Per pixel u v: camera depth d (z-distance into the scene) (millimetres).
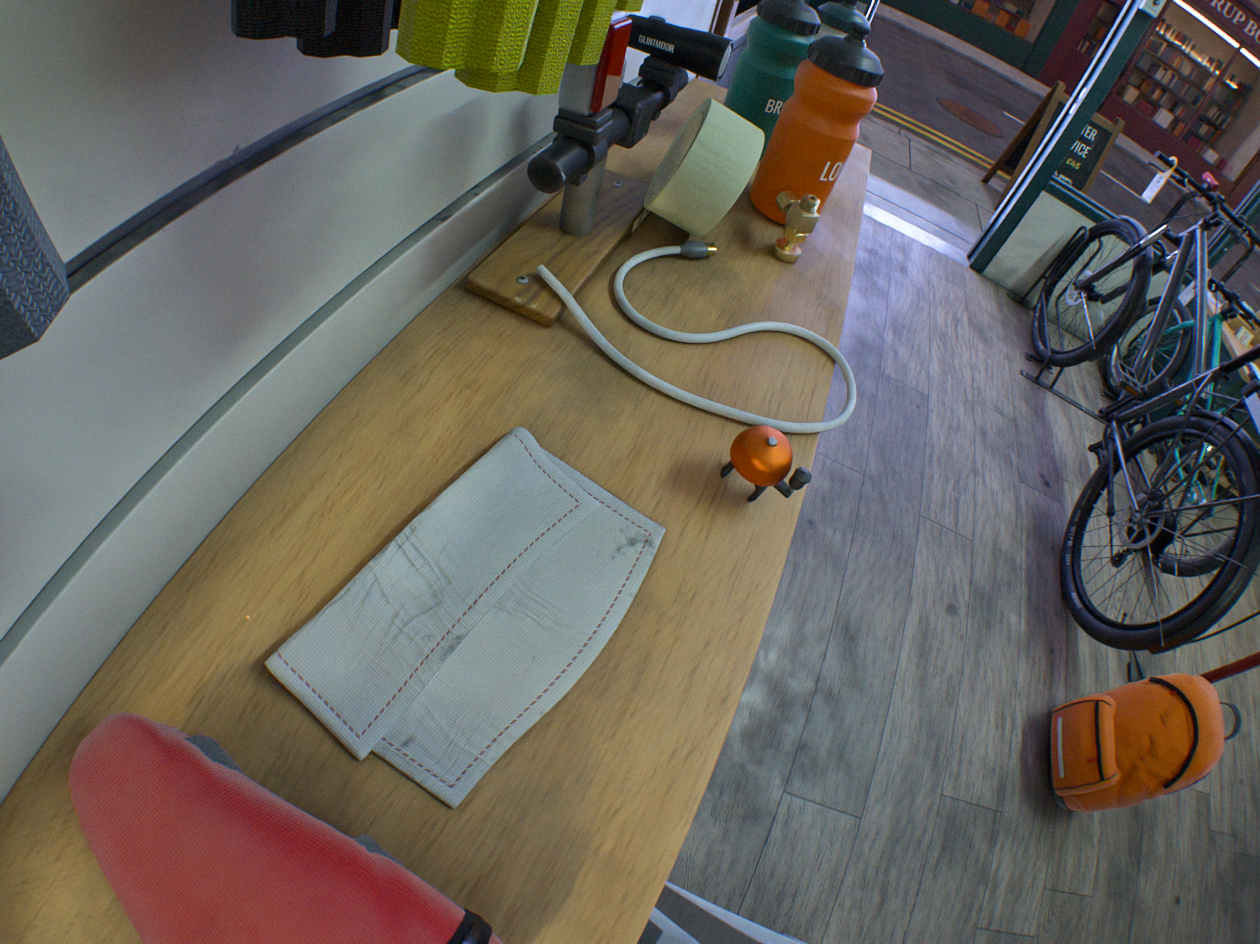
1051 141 1766
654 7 467
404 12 101
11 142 94
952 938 693
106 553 179
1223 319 1356
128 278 151
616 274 407
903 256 2182
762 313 416
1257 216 1379
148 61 122
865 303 1903
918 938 698
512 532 272
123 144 128
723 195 393
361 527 262
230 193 178
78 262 138
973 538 1335
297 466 275
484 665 231
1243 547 728
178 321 180
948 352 1825
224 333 206
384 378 321
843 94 393
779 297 433
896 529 1319
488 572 256
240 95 160
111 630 190
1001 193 3029
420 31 101
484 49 108
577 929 165
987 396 1717
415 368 330
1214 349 1359
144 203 145
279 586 234
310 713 202
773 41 477
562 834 190
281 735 193
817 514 1313
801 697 1021
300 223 221
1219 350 1346
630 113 325
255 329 224
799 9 455
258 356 233
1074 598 1184
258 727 192
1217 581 764
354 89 210
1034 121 2561
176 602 216
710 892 759
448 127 289
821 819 861
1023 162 2593
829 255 488
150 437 186
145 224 156
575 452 312
